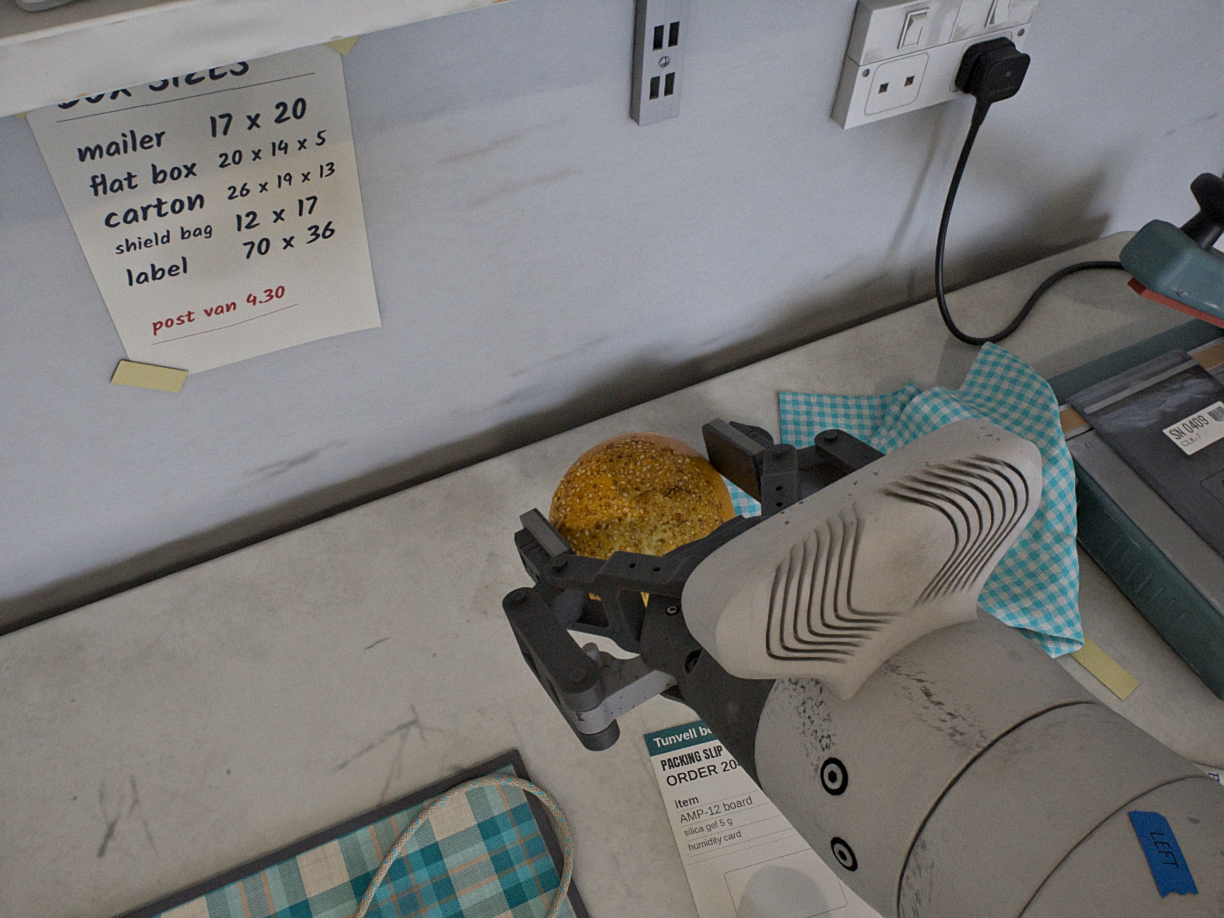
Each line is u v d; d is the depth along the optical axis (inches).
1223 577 24.92
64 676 24.90
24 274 19.97
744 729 10.04
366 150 21.51
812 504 8.73
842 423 30.70
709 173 26.80
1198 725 25.03
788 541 8.39
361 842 22.53
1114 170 36.10
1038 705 8.26
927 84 27.15
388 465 29.71
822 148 28.10
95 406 23.21
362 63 19.99
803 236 30.67
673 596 12.04
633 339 30.60
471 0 10.16
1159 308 34.40
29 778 23.31
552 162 24.09
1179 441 26.82
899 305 36.21
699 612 8.38
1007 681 8.52
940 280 31.92
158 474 25.72
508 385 29.51
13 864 22.11
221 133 19.62
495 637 25.97
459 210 23.88
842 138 28.17
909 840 8.14
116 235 20.22
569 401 31.45
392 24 9.97
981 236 35.29
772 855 22.79
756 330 33.25
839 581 8.30
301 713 24.54
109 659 25.23
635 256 27.89
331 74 19.82
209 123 19.36
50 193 19.00
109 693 24.67
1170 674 25.89
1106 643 26.39
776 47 24.59
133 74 9.17
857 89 26.06
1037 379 28.28
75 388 22.58
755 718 9.84
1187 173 38.75
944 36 26.06
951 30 26.01
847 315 35.11
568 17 21.35
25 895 21.73
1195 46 32.66
